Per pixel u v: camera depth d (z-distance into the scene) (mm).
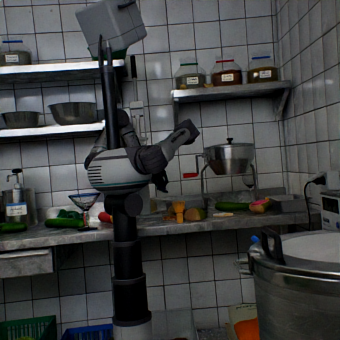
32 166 2708
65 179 2713
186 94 2421
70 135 2678
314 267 827
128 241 1764
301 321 842
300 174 2496
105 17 1716
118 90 2595
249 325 2260
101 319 2731
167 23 2718
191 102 2728
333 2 1921
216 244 2743
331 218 1837
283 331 880
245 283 2750
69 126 2407
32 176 2708
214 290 2746
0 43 2693
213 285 2745
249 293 2752
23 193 2506
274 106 2687
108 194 1768
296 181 2578
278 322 890
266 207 2202
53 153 2710
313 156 2271
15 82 2656
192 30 2720
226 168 2221
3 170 2704
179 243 2736
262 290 935
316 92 2166
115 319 1781
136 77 2515
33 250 2067
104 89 1762
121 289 1751
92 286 2726
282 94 2508
